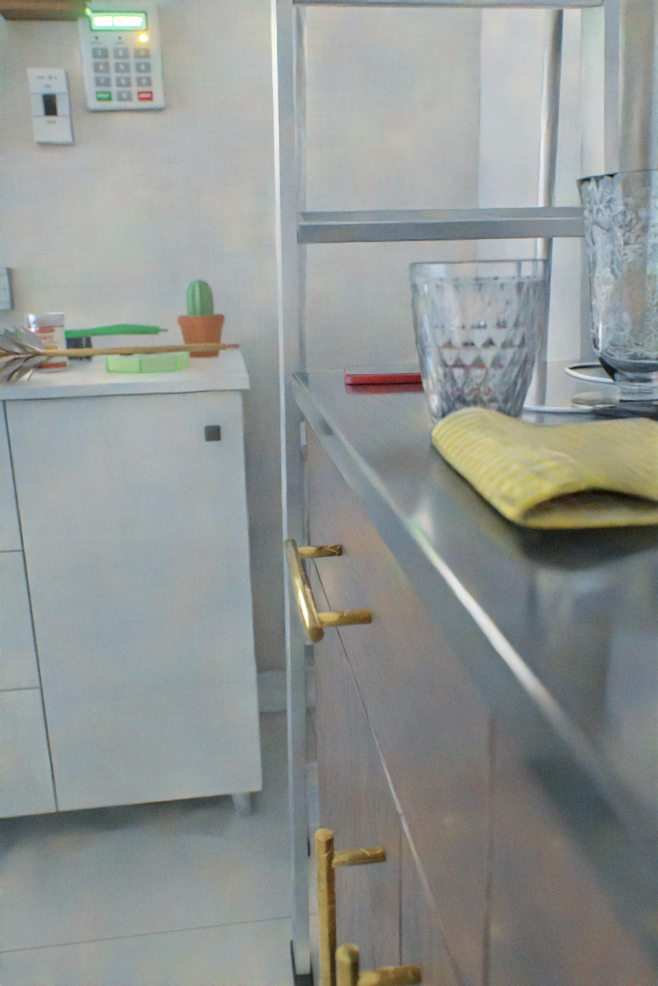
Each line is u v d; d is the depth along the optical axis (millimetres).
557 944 235
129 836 1437
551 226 965
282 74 896
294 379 817
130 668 1315
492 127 1505
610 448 404
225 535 1279
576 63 1153
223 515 1270
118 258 1551
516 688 221
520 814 260
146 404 1211
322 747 883
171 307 1586
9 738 1319
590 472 332
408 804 437
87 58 1437
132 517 1252
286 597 1043
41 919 1258
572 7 942
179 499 1255
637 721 192
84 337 1440
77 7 1375
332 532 687
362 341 1651
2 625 1269
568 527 332
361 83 1528
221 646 1326
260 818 1475
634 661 220
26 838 1440
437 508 362
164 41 1467
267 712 1825
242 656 1335
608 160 959
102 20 1424
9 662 1286
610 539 316
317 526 799
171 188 1531
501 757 276
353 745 638
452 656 330
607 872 172
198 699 1345
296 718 1040
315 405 653
